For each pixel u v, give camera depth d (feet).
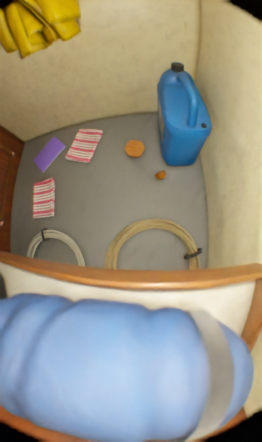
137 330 0.398
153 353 0.307
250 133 0.755
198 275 0.690
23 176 2.940
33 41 0.516
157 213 2.213
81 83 1.688
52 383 0.181
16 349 0.265
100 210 2.410
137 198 2.305
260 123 0.588
